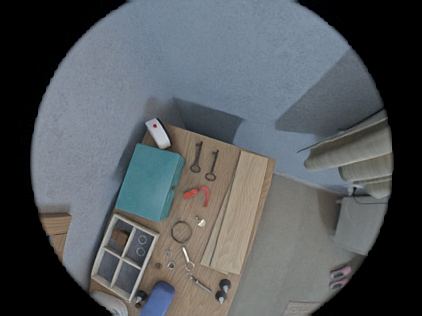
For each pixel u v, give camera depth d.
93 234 0.462
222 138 1.009
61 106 0.255
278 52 0.339
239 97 0.557
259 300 1.158
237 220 0.492
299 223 1.282
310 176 1.124
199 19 0.321
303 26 0.258
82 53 0.251
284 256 1.229
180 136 0.561
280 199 1.325
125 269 0.467
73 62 0.241
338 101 0.401
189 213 0.507
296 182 1.352
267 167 0.535
